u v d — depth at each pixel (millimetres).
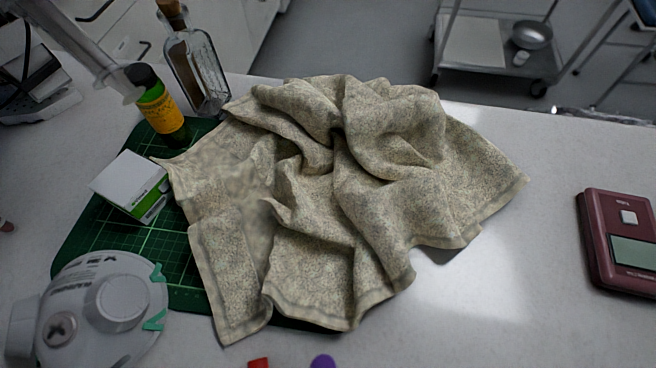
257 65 1802
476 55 1571
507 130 387
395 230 274
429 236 298
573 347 265
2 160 367
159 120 327
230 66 1427
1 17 314
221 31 1301
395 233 271
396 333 271
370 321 276
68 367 221
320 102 327
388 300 285
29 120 393
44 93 373
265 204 288
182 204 293
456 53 1579
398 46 1886
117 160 311
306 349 265
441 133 321
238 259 291
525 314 278
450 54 1575
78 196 341
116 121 397
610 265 280
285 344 267
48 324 224
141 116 401
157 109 316
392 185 285
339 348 265
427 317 277
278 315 276
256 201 286
